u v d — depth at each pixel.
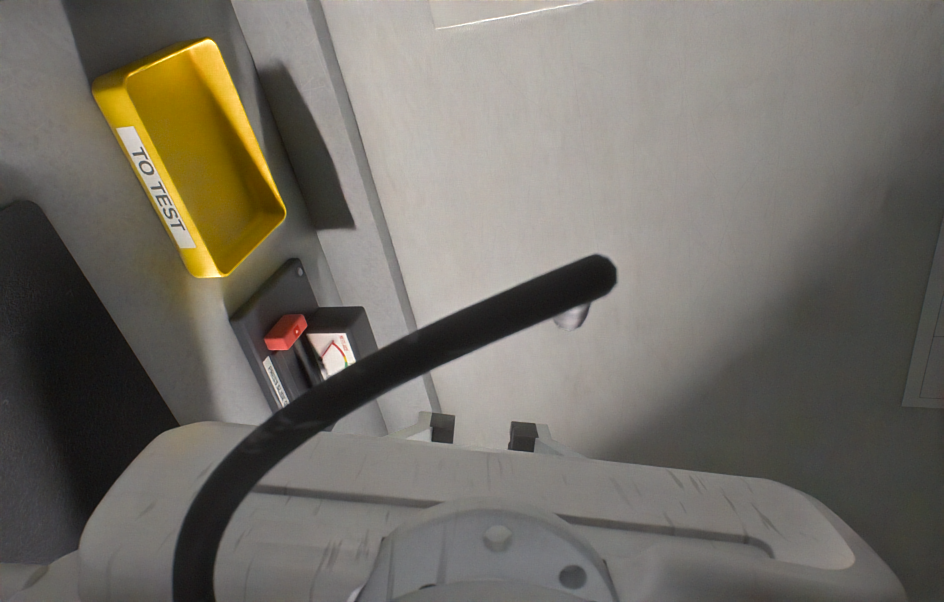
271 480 0.173
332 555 0.144
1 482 0.313
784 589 0.138
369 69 0.499
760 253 0.497
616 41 0.442
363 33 0.485
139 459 0.178
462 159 0.519
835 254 0.483
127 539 0.144
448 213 0.550
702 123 0.456
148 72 0.398
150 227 0.401
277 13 0.471
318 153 0.526
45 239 0.334
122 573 0.138
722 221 0.491
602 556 0.155
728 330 0.541
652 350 0.572
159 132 0.404
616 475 0.197
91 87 0.366
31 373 0.326
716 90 0.442
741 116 0.447
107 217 0.372
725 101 0.445
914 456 0.562
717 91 0.443
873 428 0.557
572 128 0.482
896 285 0.484
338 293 0.604
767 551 0.170
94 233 0.364
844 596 0.139
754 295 0.518
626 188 0.496
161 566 0.138
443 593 0.105
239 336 0.466
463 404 0.673
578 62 0.455
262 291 0.487
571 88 0.466
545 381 0.625
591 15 0.437
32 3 0.338
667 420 0.612
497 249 0.557
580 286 0.087
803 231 0.480
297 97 0.503
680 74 0.443
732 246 0.500
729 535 0.173
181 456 0.181
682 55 0.436
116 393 0.371
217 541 0.103
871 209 0.459
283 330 0.482
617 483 0.192
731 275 0.513
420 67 0.487
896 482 0.582
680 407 0.599
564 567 0.146
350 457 0.190
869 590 0.142
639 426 0.625
